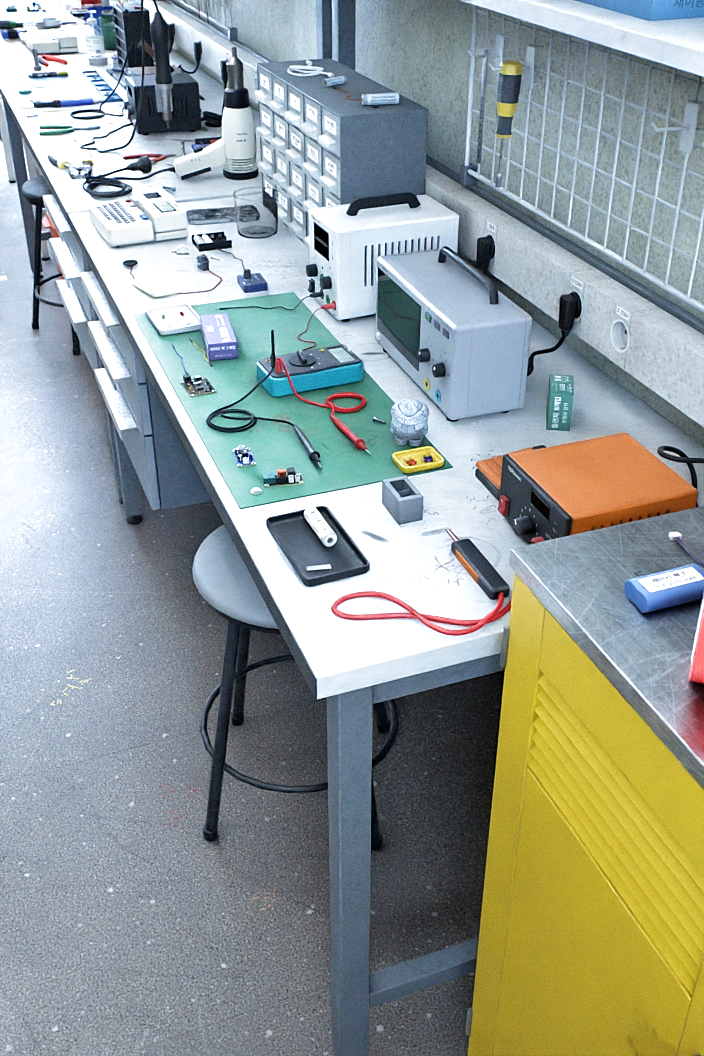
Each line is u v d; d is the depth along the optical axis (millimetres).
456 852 1872
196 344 1774
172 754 2066
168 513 2773
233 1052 1572
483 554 1278
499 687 2225
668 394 1418
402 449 1484
